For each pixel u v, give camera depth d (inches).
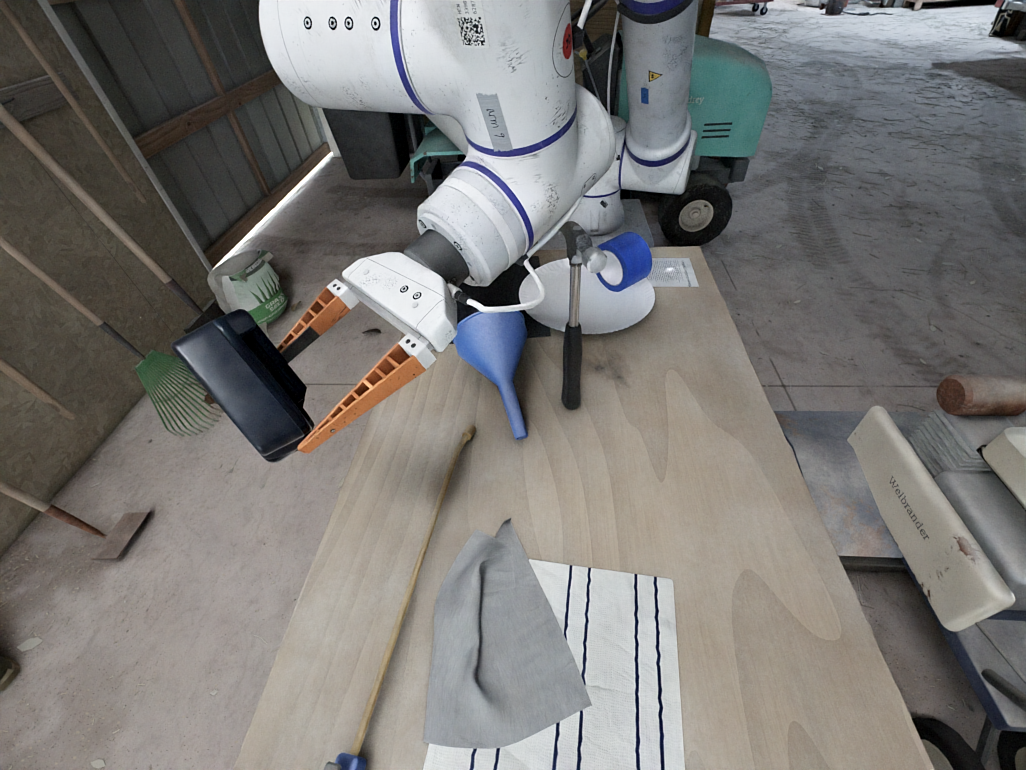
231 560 56.07
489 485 26.79
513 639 20.80
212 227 108.19
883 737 17.63
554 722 18.53
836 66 206.89
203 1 105.29
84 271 68.45
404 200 130.79
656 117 38.24
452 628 20.80
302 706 19.55
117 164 69.39
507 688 19.47
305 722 19.14
